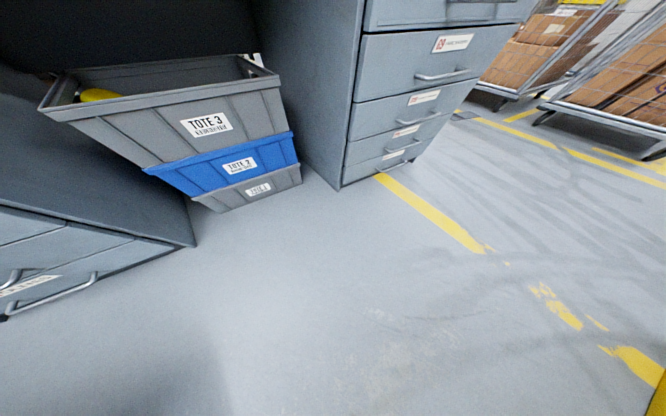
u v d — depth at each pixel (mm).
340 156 556
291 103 632
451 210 724
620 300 513
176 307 492
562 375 410
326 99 440
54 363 415
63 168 351
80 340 443
